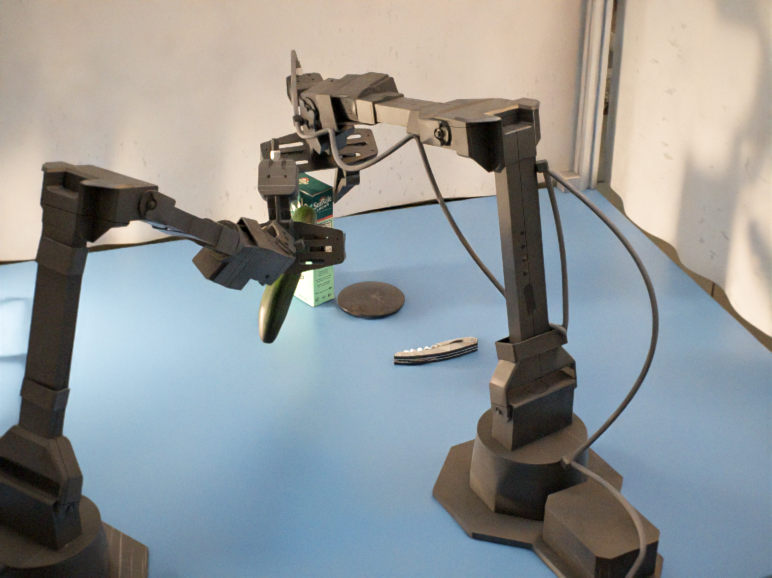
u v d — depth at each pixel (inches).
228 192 82.11
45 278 50.15
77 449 63.15
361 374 68.82
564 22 83.67
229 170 81.43
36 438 51.22
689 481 61.25
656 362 69.93
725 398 67.08
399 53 80.67
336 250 65.70
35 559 51.60
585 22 84.38
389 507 59.54
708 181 75.44
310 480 61.19
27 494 51.50
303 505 59.63
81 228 49.21
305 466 62.09
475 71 83.14
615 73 85.20
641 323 73.34
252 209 82.78
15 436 51.65
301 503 59.75
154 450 63.11
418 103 59.44
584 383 68.19
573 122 87.57
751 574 55.84
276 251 60.29
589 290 76.47
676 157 79.00
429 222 83.81
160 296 75.65
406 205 91.48
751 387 67.95
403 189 85.51
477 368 69.36
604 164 88.69
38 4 72.48
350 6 78.20
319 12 77.89
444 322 73.33
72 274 49.31
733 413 65.95
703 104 74.43
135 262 79.11
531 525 57.94
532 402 57.22
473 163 85.99
